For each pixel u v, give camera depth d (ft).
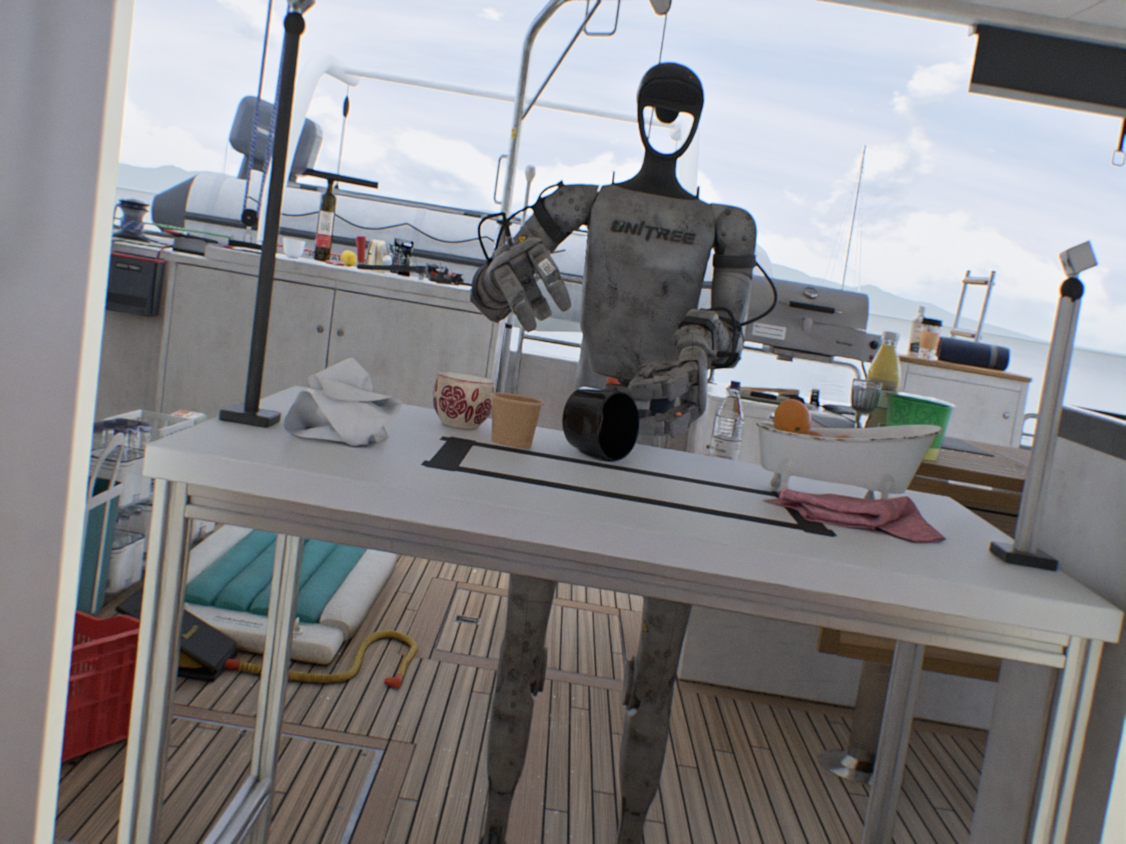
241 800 5.990
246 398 4.909
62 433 3.745
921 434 5.219
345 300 15.776
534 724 9.684
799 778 9.492
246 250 15.954
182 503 4.205
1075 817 4.757
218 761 8.123
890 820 6.180
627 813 7.088
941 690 11.326
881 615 4.190
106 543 10.260
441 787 8.293
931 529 4.862
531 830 7.891
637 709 7.130
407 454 4.789
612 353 6.721
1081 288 4.559
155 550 4.226
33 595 3.802
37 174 3.662
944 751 10.634
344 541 4.200
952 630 4.187
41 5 3.609
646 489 4.904
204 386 15.927
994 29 15.868
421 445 5.049
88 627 8.459
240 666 9.718
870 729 9.756
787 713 10.932
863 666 9.807
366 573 11.927
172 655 4.298
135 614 9.432
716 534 4.247
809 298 16.275
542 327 22.696
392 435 5.176
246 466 4.151
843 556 4.236
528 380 17.824
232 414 4.841
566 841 7.821
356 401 4.763
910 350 17.228
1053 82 15.928
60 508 3.770
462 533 4.183
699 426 16.521
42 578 3.795
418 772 8.465
